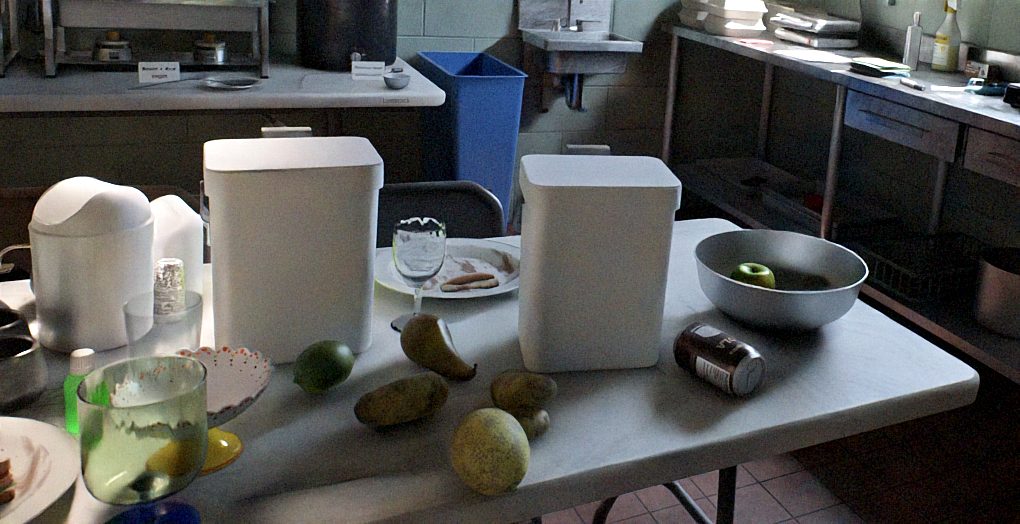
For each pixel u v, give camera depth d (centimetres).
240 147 116.6
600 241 117.4
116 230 112.3
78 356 96.2
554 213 114.7
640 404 114.5
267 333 113.4
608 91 409.3
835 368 129.5
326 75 302.8
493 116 324.8
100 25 265.1
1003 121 246.4
